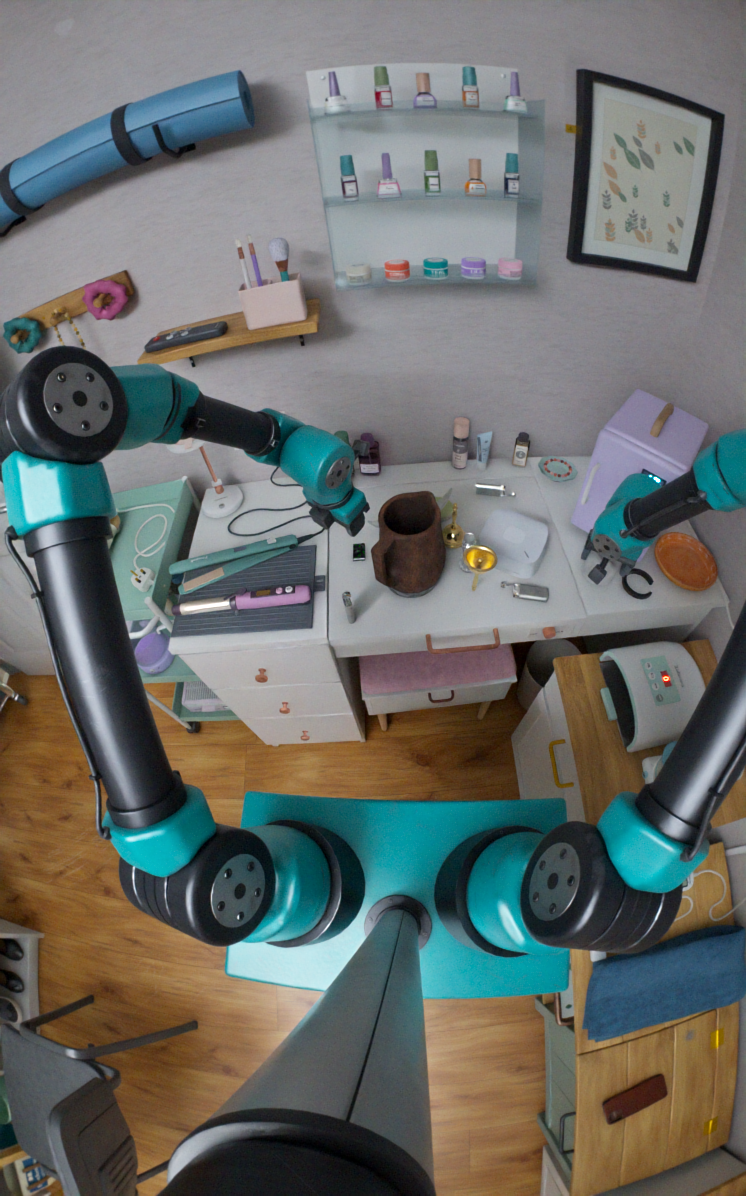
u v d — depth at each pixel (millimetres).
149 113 326
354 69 355
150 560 997
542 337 806
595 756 785
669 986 607
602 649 1443
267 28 272
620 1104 481
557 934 318
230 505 1051
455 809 600
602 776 762
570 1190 368
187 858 356
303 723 1257
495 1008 994
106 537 350
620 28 202
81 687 327
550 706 982
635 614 820
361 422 1004
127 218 544
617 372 860
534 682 1302
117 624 347
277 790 1438
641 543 571
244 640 864
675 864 287
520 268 594
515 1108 785
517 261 590
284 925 431
